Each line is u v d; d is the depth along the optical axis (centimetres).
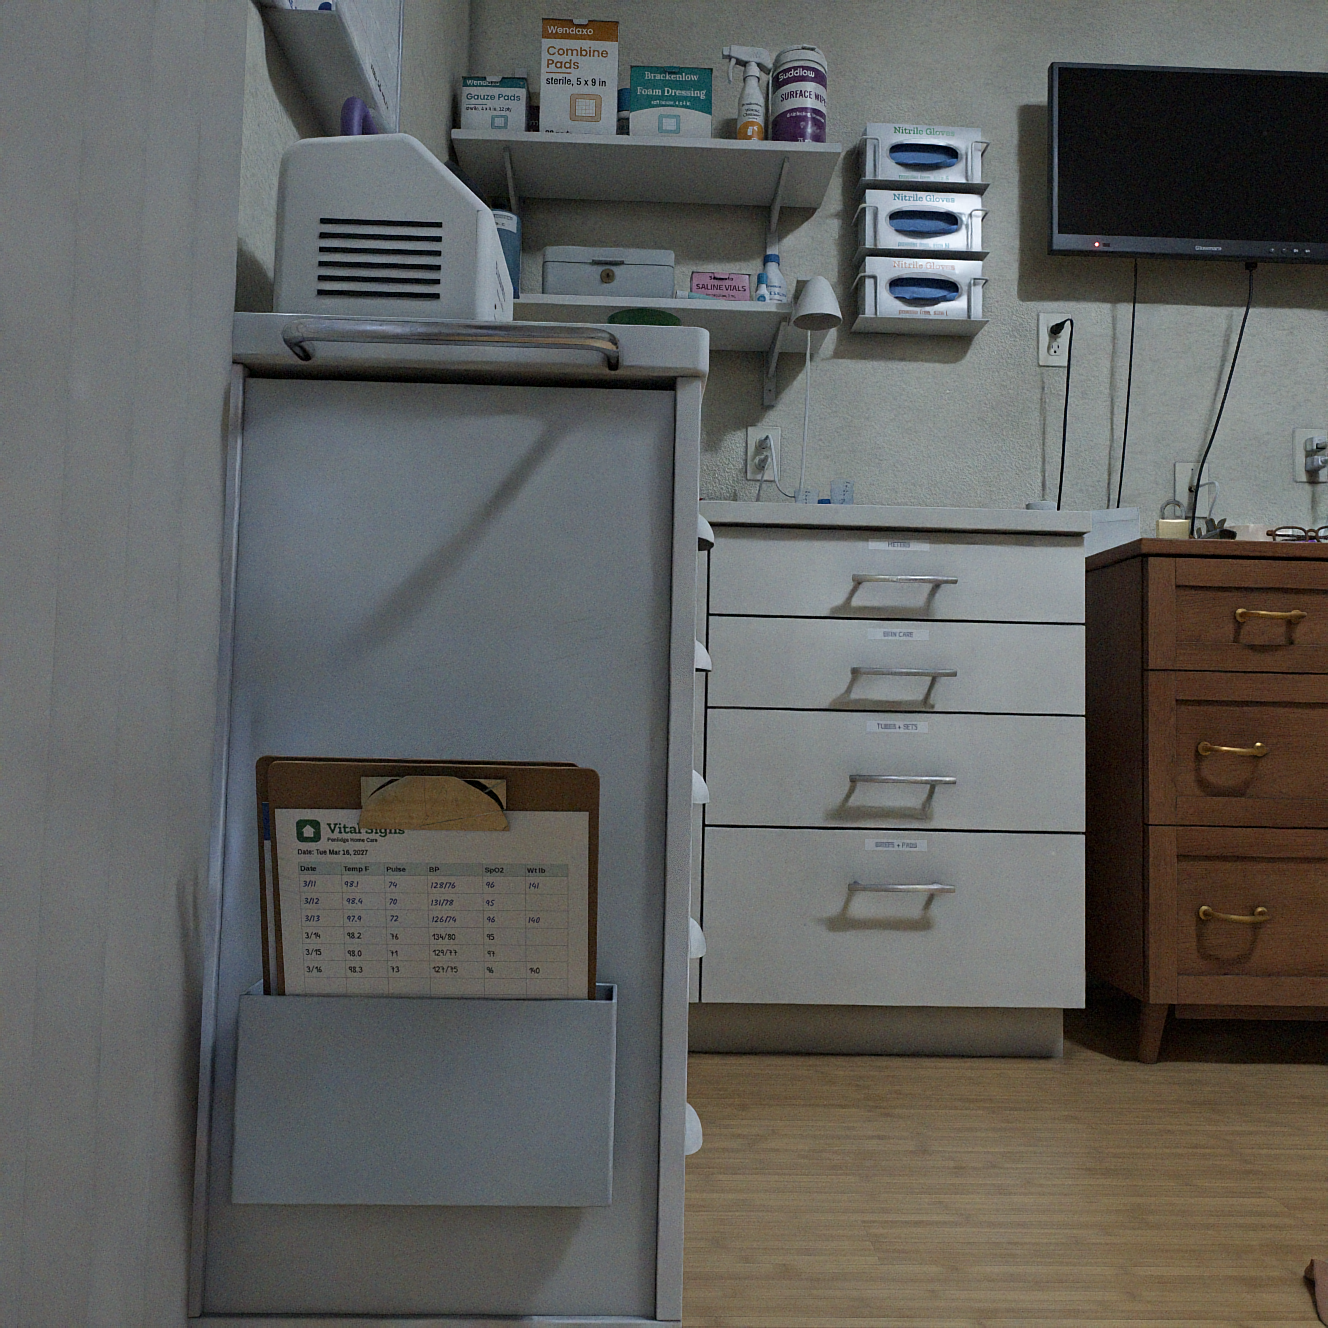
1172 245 214.2
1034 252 224.7
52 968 57.5
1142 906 172.2
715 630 172.2
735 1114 147.9
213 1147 80.5
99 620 61.0
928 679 172.7
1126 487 222.4
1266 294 225.6
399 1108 75.6
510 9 224.4
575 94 203.4
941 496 221.2
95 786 61.0
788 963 169.6
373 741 82.5
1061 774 172.5
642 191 217.3
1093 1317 99.1
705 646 172.1
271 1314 79.9
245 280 99.3
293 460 83.5
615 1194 81.1
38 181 53.9
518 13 224.4
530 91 223.5
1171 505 222.5
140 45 64.3
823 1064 170.3
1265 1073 170.8
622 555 83.9
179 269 70.5
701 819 170.4
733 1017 175.7
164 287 68.6
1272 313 225.4
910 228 215.3
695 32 225.2
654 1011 82.0
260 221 102.9
